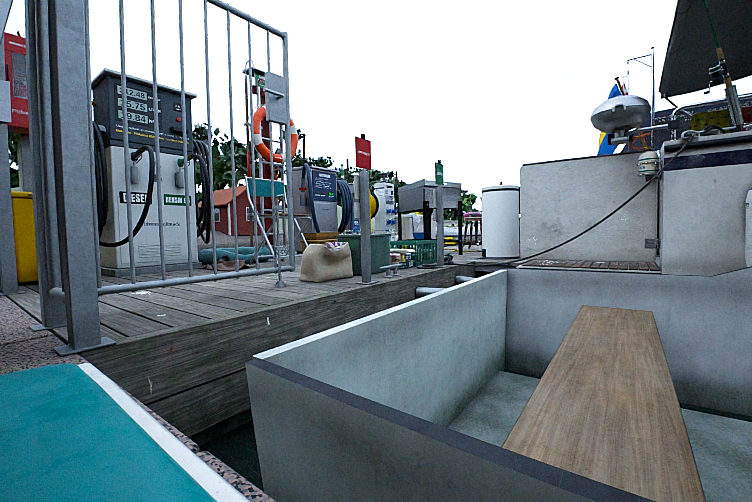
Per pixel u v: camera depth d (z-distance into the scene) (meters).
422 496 0.369
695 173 1.978
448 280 2.635
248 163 3.805
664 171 2.068
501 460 0.312
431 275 2.408
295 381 0.493
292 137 4.048
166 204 2.803
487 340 1.557
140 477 0.220
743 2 2.637
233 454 1.140
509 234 3.175
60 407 0.312
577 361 0.901
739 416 1.254
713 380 1.322
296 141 4.074
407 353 0.992
